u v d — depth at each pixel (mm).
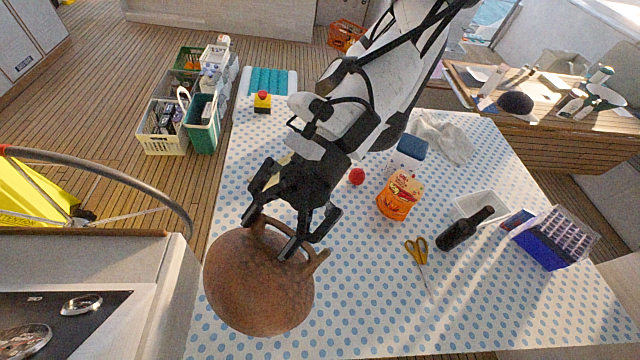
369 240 798
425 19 392
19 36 2052
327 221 334
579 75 2333
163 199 774
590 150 1709
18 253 593
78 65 2398
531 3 3504
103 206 1614
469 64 1917
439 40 442
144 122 1853
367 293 700
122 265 609
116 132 1984
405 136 902
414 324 670
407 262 772
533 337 693
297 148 274
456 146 1135
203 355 569
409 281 737
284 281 336
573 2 2988
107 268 600
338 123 319
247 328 312
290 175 360
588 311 760
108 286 571
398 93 337
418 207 903
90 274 588
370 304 684
